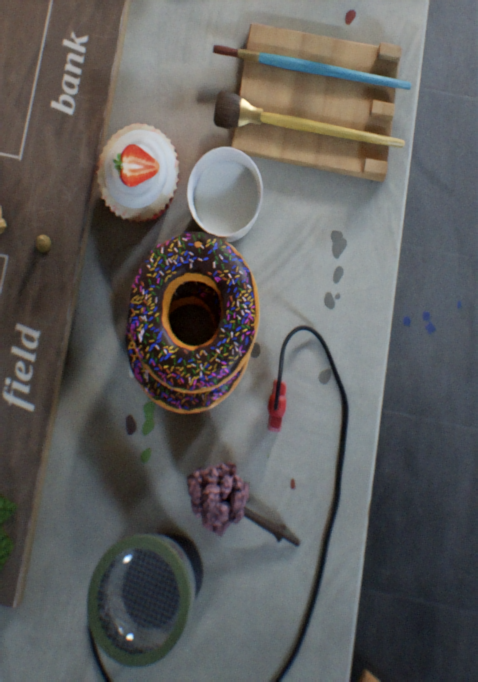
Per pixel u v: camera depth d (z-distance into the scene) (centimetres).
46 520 82.7
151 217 84.0
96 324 86.0
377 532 158.8
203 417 84.3
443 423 162.2
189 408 81.8
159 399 82.1
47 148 86.7
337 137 88.0
